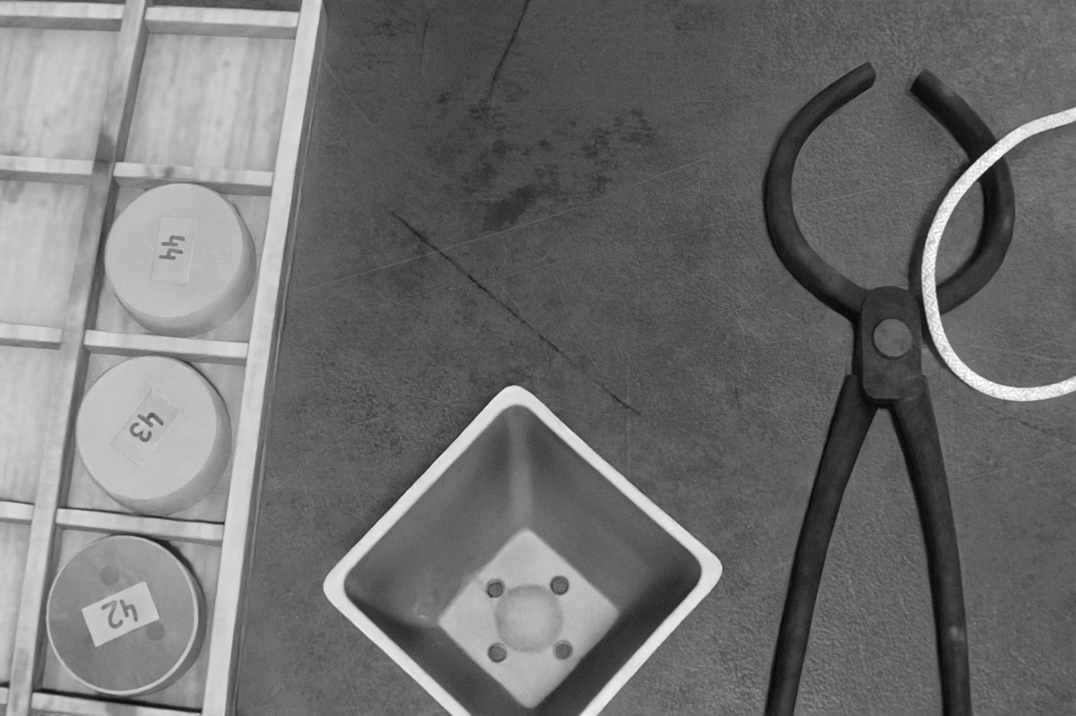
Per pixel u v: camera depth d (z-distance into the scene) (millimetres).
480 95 625
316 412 590
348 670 563
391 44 632
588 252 606
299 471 584
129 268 579
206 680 543
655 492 580
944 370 592
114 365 589
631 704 559
